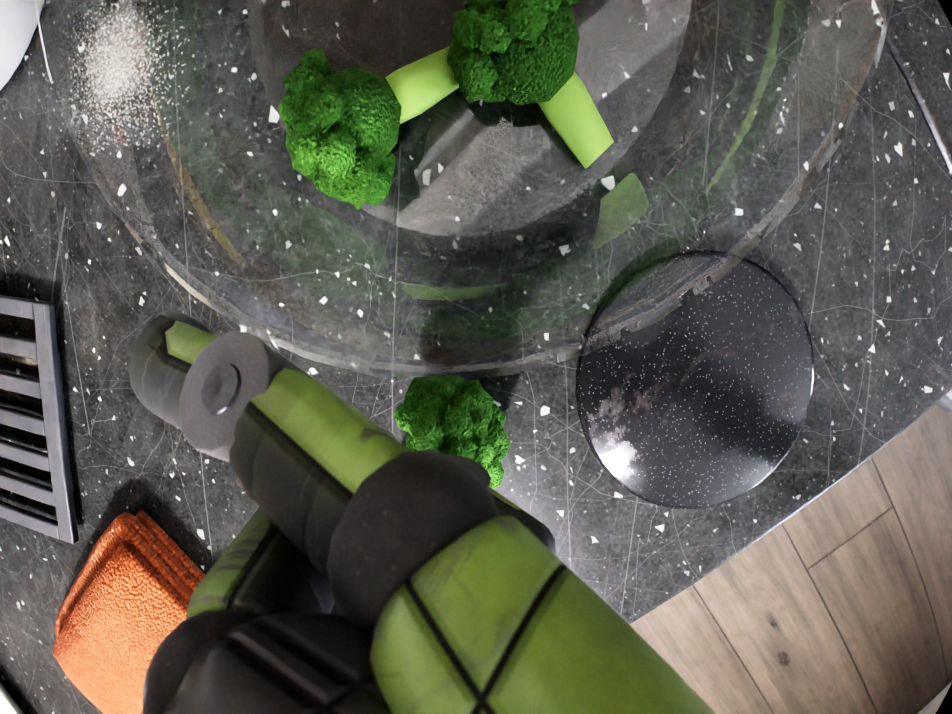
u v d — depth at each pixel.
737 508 0.172
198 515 0.206
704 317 0.153
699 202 0.153
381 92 0.129
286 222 0.174
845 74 0.138
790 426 0.157
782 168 0.147
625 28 0.146
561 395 0.173
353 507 0.057
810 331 0.156
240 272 0.180
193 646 0.052
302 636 0.052
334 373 0.183
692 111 0.148
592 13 0.146
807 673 1.161
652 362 0.158
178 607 0.195
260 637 0.051
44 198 0.186
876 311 0.151
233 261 0.180
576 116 0.135
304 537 0.062
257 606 0.060
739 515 0.172
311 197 0.171
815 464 0.165
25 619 0.241
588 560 0.184
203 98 0.169
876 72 0.136
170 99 0.170
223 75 0.166
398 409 0.149
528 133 0.157
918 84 0.135
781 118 0.144
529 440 0.178
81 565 0.224
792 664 1.161
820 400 0.160
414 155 0.163
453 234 0.166
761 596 1.135
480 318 0.171
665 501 0.169
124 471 0.207
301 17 0.159
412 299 0.173
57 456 0.202
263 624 0.053
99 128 0.176
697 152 0.150
